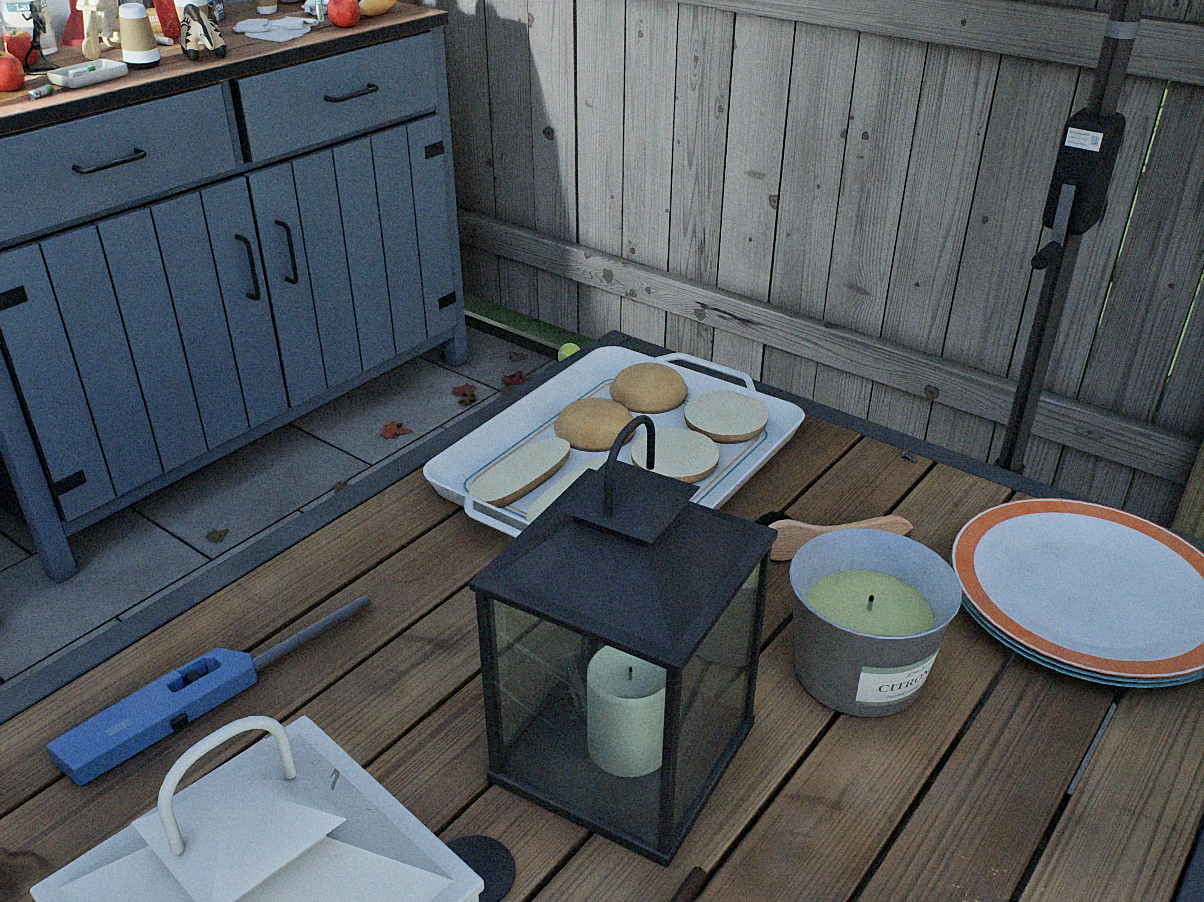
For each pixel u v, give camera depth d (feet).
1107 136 4.724
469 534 3.713
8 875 2.595
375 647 3.255
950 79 6.783
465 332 9.528
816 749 2.933
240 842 1.641
